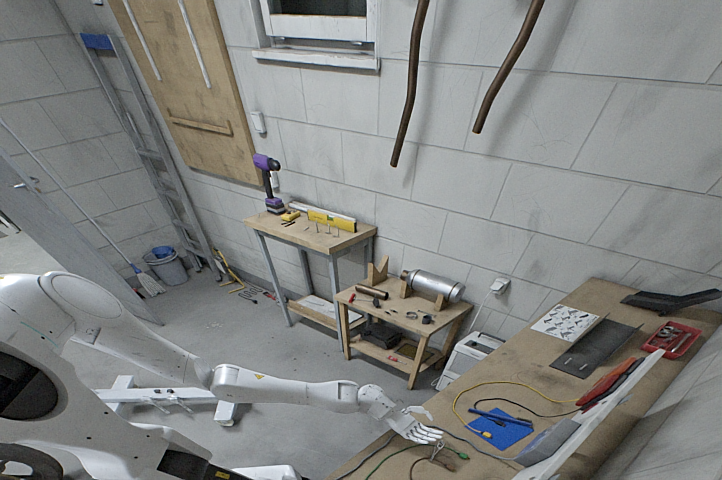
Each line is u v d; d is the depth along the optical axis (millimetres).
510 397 847
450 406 835
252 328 2393
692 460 469
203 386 574
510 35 802
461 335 1782
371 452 764
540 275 1253
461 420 809
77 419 409
